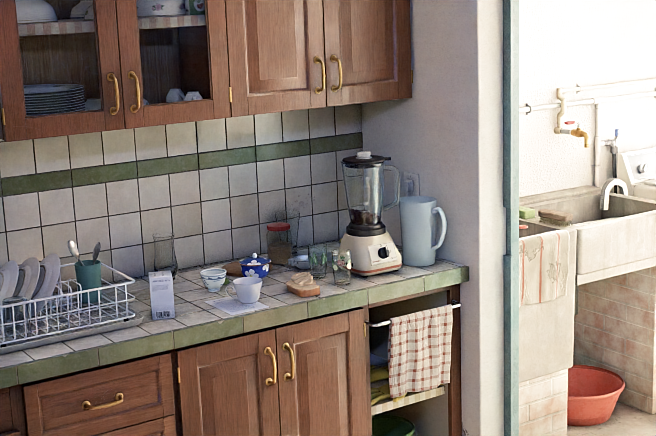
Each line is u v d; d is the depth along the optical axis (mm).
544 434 4302
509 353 3690
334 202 4018
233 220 3797
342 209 4048
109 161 3512
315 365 3385
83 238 3505
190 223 3708
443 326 3605
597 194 4811
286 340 3309
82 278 3241
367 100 3634
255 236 3856
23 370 2843
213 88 3315
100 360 2958
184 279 3594
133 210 3585
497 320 3677
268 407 3312
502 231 3625
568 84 4794
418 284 3529
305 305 3299
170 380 3112
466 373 3734
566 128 4830
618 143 5028
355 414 3501
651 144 5153
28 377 2853
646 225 4378
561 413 4337
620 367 4762
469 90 3507
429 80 3669
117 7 3108
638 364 4672
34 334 2994
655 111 5131
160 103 3235
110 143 3504
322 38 3499
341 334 3429
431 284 3559
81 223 3494
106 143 3497
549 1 4656
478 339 3653
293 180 3906
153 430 3108
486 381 3694
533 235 4092
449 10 3531
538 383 4238
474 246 3600
